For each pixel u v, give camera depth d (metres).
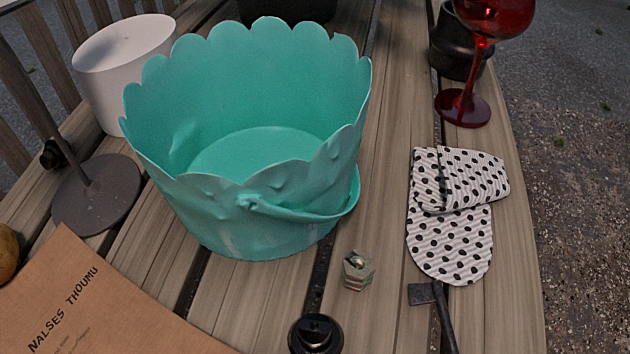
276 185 0.202
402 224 0.310
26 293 0.249
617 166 1.382
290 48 0.322
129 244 0.295
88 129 0.400
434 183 0.329
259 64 0.338
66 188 0.329
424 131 0.388
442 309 0.250
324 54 0.308
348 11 0.595
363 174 0.348
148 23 0.376
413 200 0.322
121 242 0.296
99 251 0.292
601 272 1.042
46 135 0.525
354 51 0.276
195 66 0.310
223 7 0.621
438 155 0.336
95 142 0.388
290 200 0.222
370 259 0.261
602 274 1.037
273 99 0.366
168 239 0.299
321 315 0.211
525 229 0.304
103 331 0.237
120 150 0.373
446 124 0.397
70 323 0.238
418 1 0.638
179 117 0.318
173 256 0.289
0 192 0.439
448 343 0.234
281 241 0.264
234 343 0.243
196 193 0.202
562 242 1.134
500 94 0.439
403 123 0.397
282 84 0.352
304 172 0.207
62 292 0.255
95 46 0.350
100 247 0.294
